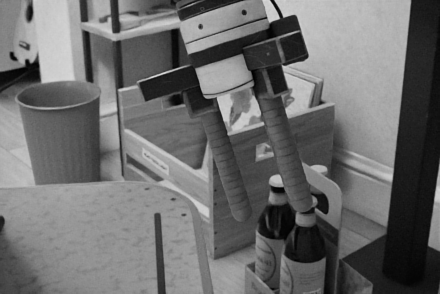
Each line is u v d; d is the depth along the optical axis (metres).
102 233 0.985
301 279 1.053
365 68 1.449
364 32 1.425
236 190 0.538
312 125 1.431
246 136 1.325
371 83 1.447
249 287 1.184
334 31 1.488
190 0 0.500
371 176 1.497
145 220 1.019
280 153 0.508
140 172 1.571
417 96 1.130
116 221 1.017
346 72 1.493
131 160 1.619
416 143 1.157
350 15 1.441
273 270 1.129
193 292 0.852
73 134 1.542
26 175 1.751
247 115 1.604
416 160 1.167
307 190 0.513
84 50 1.717
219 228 1.363
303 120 1.409
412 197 1.195
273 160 1.393
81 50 1.750
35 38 2.123
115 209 1.051
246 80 0.500
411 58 1.119
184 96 0.527
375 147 1.487
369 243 1.402
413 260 1.249
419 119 1.139
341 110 1.535
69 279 0.879
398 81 1.391
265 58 0.475
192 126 1.698
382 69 1.415
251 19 0.500
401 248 1.247
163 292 0.850
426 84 1.110
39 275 0.887
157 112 1.621
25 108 1.522
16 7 2.311
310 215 1.032
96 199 1.081
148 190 1.109
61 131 1.528
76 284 0.869
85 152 1.581
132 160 1.621
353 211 1.567
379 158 1.486
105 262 0.915
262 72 0.490
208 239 1.378
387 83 1.414
